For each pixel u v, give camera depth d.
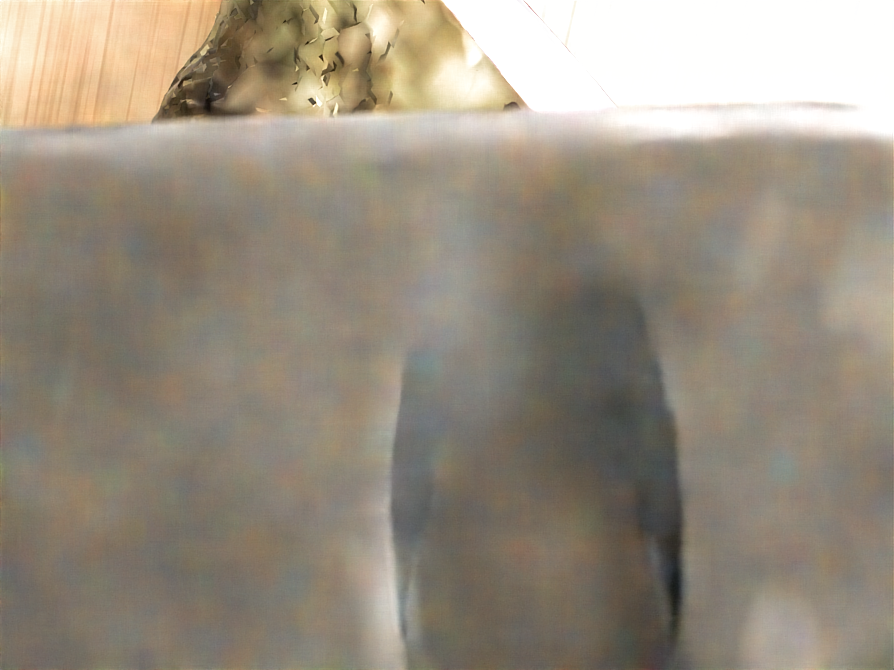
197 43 0.253
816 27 0.275
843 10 0.276
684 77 0.272
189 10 0.252
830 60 0.277
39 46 0.248
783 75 0.276
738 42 0.273
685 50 0.271
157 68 0.252
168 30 0.252
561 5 0.264
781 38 0.274
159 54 0.252
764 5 0.272
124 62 0.251
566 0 0.264
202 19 0.252
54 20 0.247
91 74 0.250
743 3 0.271
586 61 0.267
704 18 0.270
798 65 0.276
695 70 0.272
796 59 0.276
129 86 0.252
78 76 0.250
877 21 0.277
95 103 0.252
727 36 0.272
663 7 0.268
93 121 0.252
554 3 0.264
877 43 0.278
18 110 0.249
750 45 0.273
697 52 0.271
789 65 0.276
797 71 0.276
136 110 0.253
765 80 0.275
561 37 0.266
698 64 0.272
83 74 0.250
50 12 0.247
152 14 0.250
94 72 0.250
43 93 0.249
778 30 0.274
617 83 0.269
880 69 0.279
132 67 0.252
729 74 0.273
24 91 0.249
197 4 0.252
